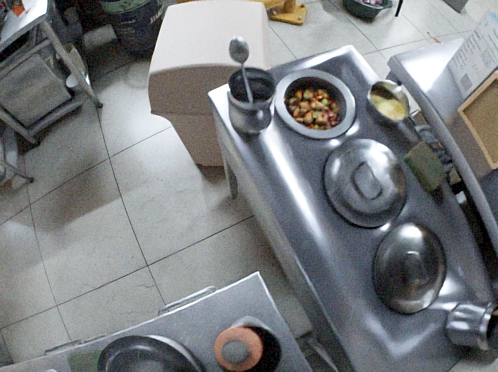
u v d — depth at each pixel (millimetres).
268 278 1243
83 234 1276
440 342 444
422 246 496
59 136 1437
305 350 1134
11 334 1068
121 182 1360
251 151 559
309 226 518
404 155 566
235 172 769
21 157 1396
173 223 1307
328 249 506
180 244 1279
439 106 541
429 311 467
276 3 1282
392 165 548
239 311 444
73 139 1431
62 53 1008
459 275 487
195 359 401
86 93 1362
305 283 516
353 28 1724
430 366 428
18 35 753
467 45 483
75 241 1263
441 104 543
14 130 1266
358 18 1765
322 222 521
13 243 1237
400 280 477
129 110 1484
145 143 1425
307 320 1187
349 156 550
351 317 468
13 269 1191
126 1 1125
